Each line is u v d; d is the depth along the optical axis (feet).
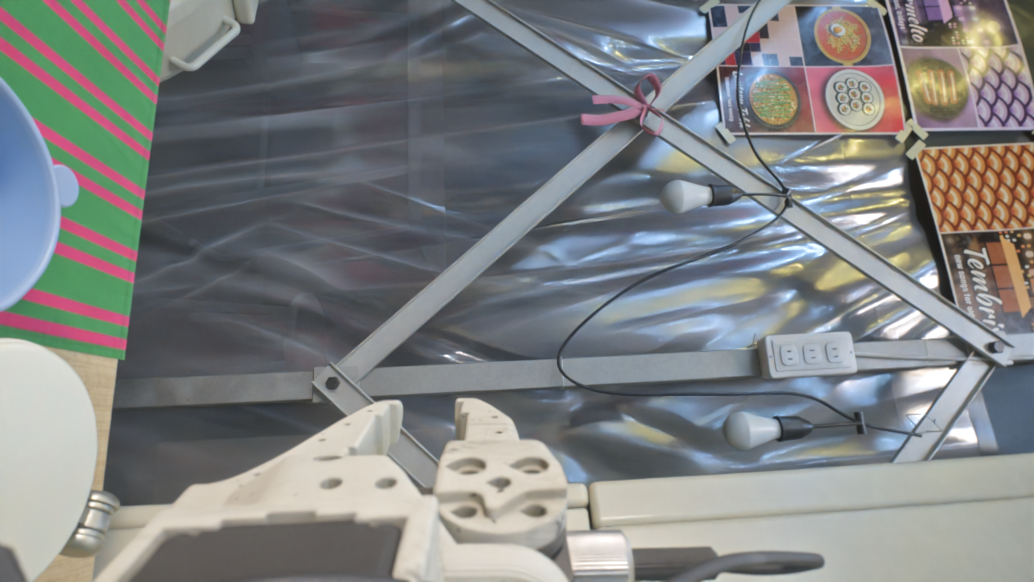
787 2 3.969
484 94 9.255
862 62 4.222
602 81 3.765
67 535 0.710
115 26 1.531
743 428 2.977
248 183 8.028
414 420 7.931
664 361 3.356
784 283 8.526
